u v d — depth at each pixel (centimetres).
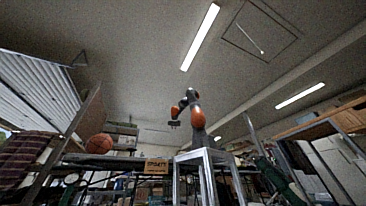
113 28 187.3
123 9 167.5
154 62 240.4
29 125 358.5
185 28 189.6
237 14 175.4
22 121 335.9
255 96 335.4
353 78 290.3
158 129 525.8
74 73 259.1
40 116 315.2
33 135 82.0
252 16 177.9
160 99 343.7
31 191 72.3
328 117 91.7
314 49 224.5
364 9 173.7
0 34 191.0
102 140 110.0
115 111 392.9
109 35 195.8
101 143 108.4
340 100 314.6
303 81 295.1
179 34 196.9
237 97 343.8
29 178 424.7
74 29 187.3
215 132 571.2
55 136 87.4
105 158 95.5
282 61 245.1
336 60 246.0
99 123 168.4
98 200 369.5
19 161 72.2
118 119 439.9
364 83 306.1
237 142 601.7
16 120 327.1
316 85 304.6
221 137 634.1
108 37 198.4
